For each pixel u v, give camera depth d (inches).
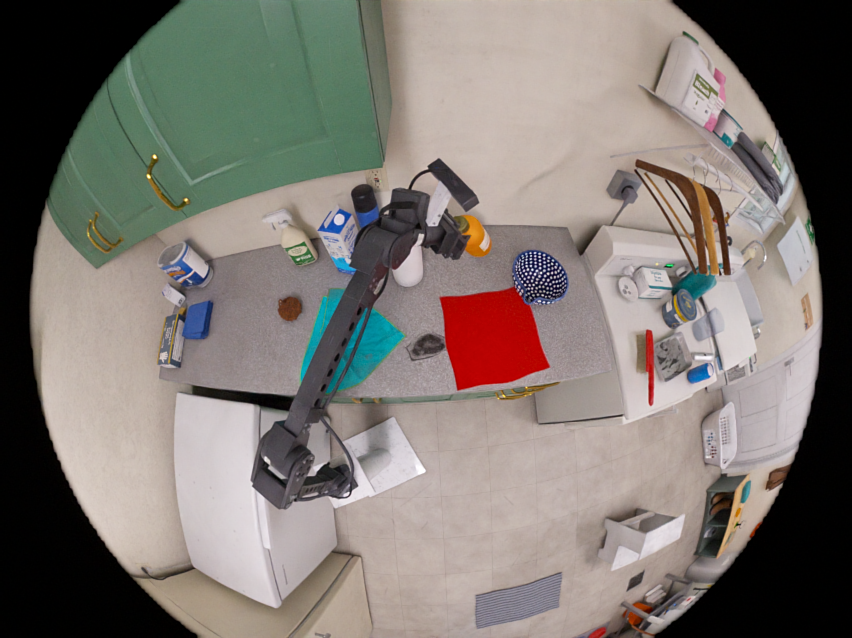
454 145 25.88
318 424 52.18
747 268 39.43
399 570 43.16
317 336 31.91
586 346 30.18
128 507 11.38
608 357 29.35
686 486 42.32
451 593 39.37
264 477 13.19
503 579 40.44
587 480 50.64
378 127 12.93
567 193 31.91
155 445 24.26
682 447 48.96
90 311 14.60
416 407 61.85
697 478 42.21
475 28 12.94
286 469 12.55
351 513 50.30
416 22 12.49
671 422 53.40
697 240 15.39
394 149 26.06
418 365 30.19
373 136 12.81
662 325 30.46
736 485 24.76
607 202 32.49
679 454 48.21
